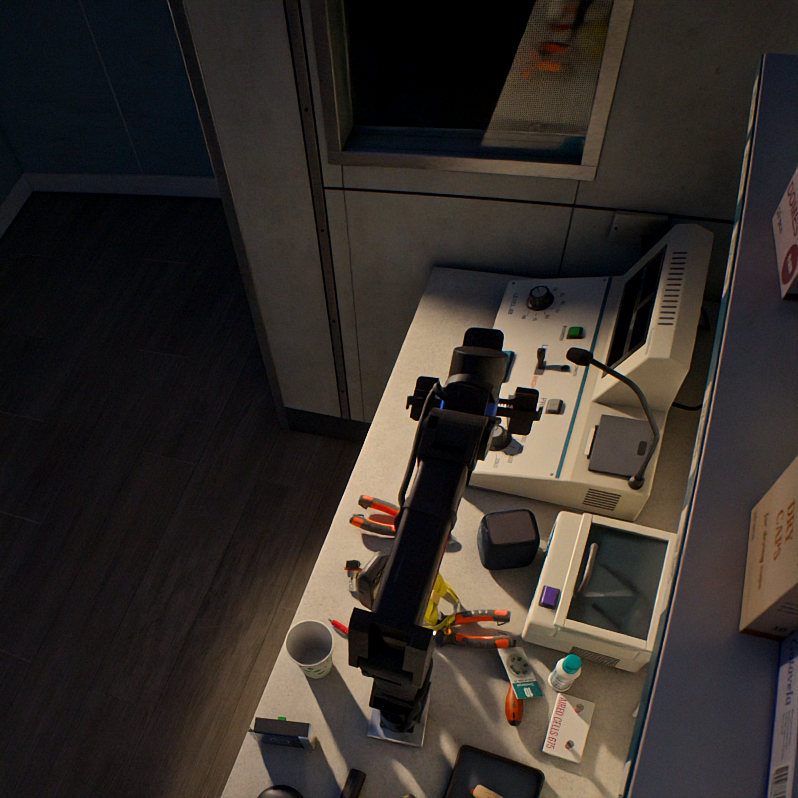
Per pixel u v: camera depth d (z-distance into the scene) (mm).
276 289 1760
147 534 2312
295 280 1704
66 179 3158
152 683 2091
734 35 892
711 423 489
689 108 1004
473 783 1048
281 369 2051
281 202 1507
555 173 1190
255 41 1202
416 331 1421
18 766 2102
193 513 2295
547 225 1292
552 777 1024
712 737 411
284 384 2112
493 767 1049
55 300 2927
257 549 2176
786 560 381
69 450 2557
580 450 1125
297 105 1284
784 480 409
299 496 2211
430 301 1442
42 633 2269
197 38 1238
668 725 420
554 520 1181
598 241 1274
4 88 2825
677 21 910
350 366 1911
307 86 1240
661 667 435
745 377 495
